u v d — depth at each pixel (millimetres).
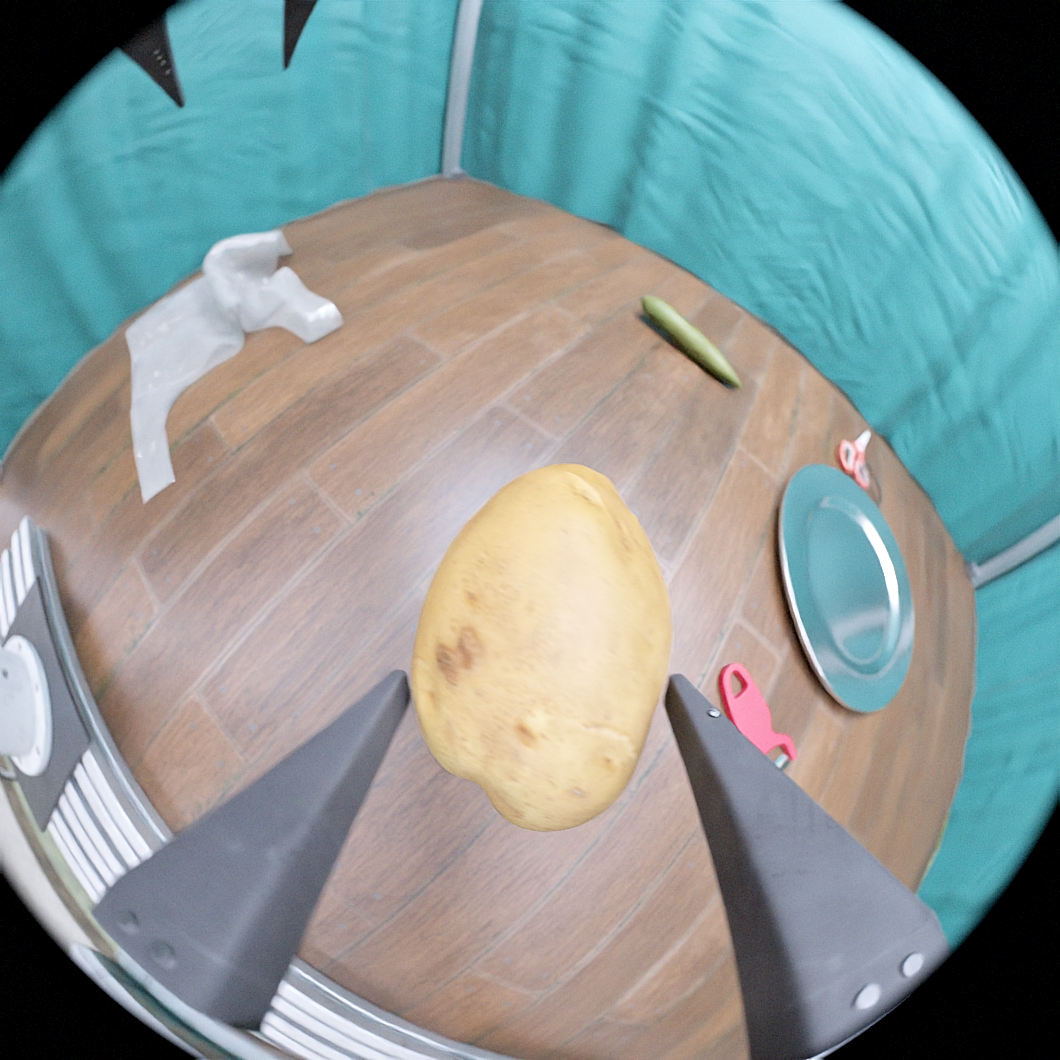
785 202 360
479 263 465
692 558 306
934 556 389
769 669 271
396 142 522
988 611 328
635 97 359
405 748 216
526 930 163
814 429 432
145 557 232
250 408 310
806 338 516
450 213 552
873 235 282
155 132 154
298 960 114
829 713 256
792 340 544
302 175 437
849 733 248
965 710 264
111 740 155
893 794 211
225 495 269
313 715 215
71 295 224
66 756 105
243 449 290
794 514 329
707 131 343
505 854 191
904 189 175
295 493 281
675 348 439
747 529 330
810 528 341
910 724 253
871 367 446
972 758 202
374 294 406
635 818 210
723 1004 105
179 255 375
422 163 618
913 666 290
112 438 271
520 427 338
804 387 478
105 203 173
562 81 384
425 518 288
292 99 281
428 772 211
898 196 194
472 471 311
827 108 167
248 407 310
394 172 592
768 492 357
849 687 253
